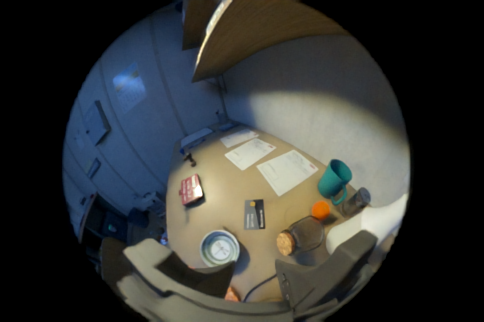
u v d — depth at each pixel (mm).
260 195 264
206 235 184
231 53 231
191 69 518
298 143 375
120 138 461
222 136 618
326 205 154
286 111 345
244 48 195
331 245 91
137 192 824
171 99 600
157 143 746
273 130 488
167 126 722
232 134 608
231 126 697
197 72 369
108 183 485
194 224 230
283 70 225
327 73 106
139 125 548
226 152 462
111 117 298
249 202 255
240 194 281
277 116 408
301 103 260
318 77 141
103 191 435
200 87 670
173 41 234
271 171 320
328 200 186
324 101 176
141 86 366
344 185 127
